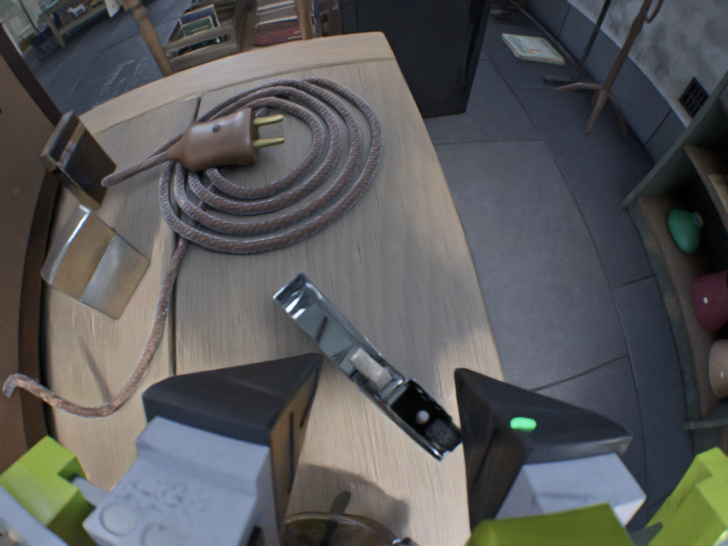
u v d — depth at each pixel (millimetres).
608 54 1173
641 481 672
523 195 1067
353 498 120
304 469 125
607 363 844
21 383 94
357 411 134
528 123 1204
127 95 229
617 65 933
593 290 930
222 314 152
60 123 134
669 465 670
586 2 1127
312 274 158
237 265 161
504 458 56
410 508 117
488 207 1050
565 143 1165
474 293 152
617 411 779
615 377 820
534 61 1397
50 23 1742
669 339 844
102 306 135
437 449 94
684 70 737
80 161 154
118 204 180
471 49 902
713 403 640
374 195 173
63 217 181
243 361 143
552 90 1302
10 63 104
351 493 121
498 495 54
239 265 161
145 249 167
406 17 762
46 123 160
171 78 230
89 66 1706
